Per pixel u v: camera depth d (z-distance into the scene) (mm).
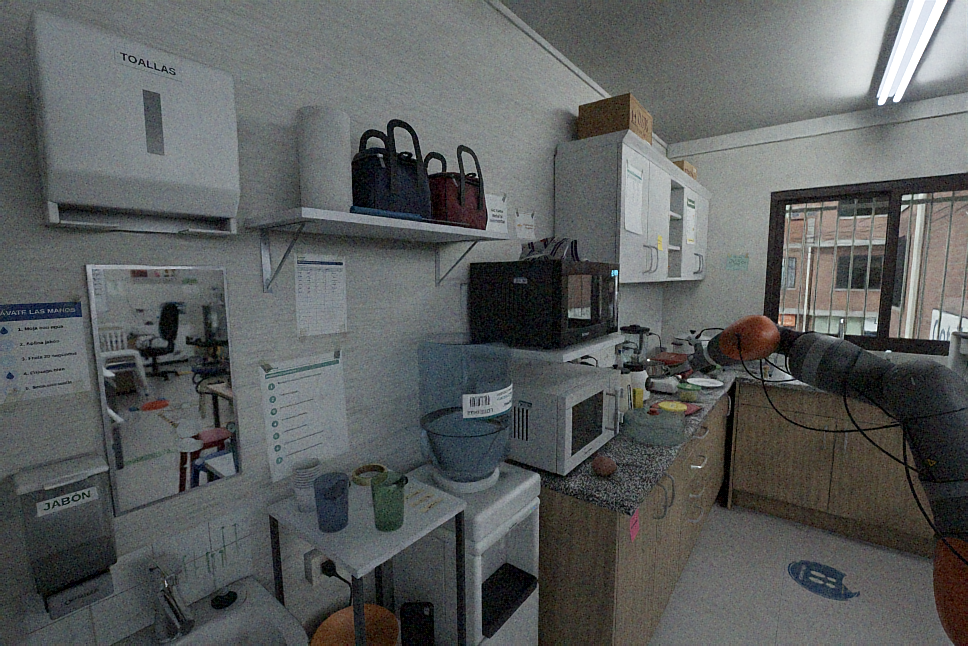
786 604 1937
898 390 858
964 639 687
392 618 1080
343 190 917
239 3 867
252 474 955
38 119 608
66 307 692
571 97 2011
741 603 1951
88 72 618
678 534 1831
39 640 687
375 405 1217
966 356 2160
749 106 2480
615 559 1201
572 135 2043
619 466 1404
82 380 714
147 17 750
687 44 1809
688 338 1407
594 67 2016
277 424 993
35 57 581
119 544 769
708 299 3180
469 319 1511
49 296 677
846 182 2622
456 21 1371
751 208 2953
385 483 1063
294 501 977
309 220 809
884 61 1931
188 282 826
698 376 2639
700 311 3223
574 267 1311
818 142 2688
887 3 1510
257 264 935
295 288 1006
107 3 706
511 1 1522
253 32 893
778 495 2563
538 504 1253
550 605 1358
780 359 2925
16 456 658
